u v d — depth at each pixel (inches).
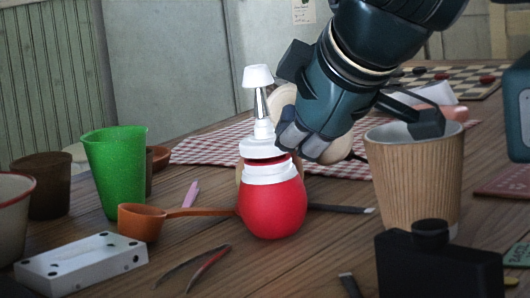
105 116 140.99
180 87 130.82
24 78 129.98
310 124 26.18
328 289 32.21
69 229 43.37
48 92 133.06
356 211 39.89
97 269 35.93
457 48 134.09
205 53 126.65
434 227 21.84
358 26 23.81
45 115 132.43
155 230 39.45
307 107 26.15
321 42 25.69
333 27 25.39
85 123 137.95
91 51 139.54
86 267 35.61
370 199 41.75
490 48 130.48
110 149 42.71
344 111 25.69
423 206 34.32
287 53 26.49
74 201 48.13
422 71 69.42
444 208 34.46
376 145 34.78
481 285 20.62
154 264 37.22
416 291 22.24
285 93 43.70
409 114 26.66
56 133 133.75
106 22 139.33
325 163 45.64
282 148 28.19
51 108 133.31
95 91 139.75
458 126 35.71
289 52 26.30
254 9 124.45
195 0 126.47
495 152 46.09
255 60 124.11
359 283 32.32
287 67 26.68
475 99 58.26
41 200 45.08
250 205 38.02
